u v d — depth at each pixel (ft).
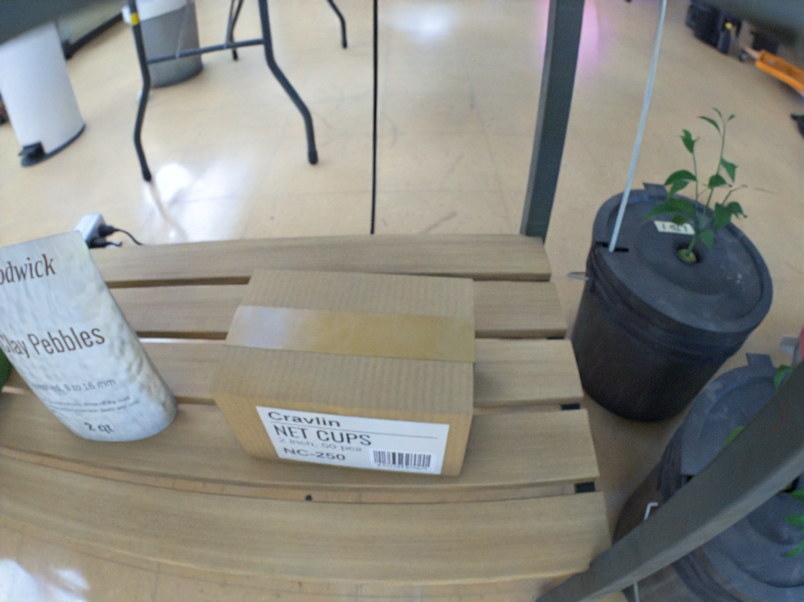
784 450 0.544
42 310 1.210
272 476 1.584
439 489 1.573
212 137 4.821
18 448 1.610
